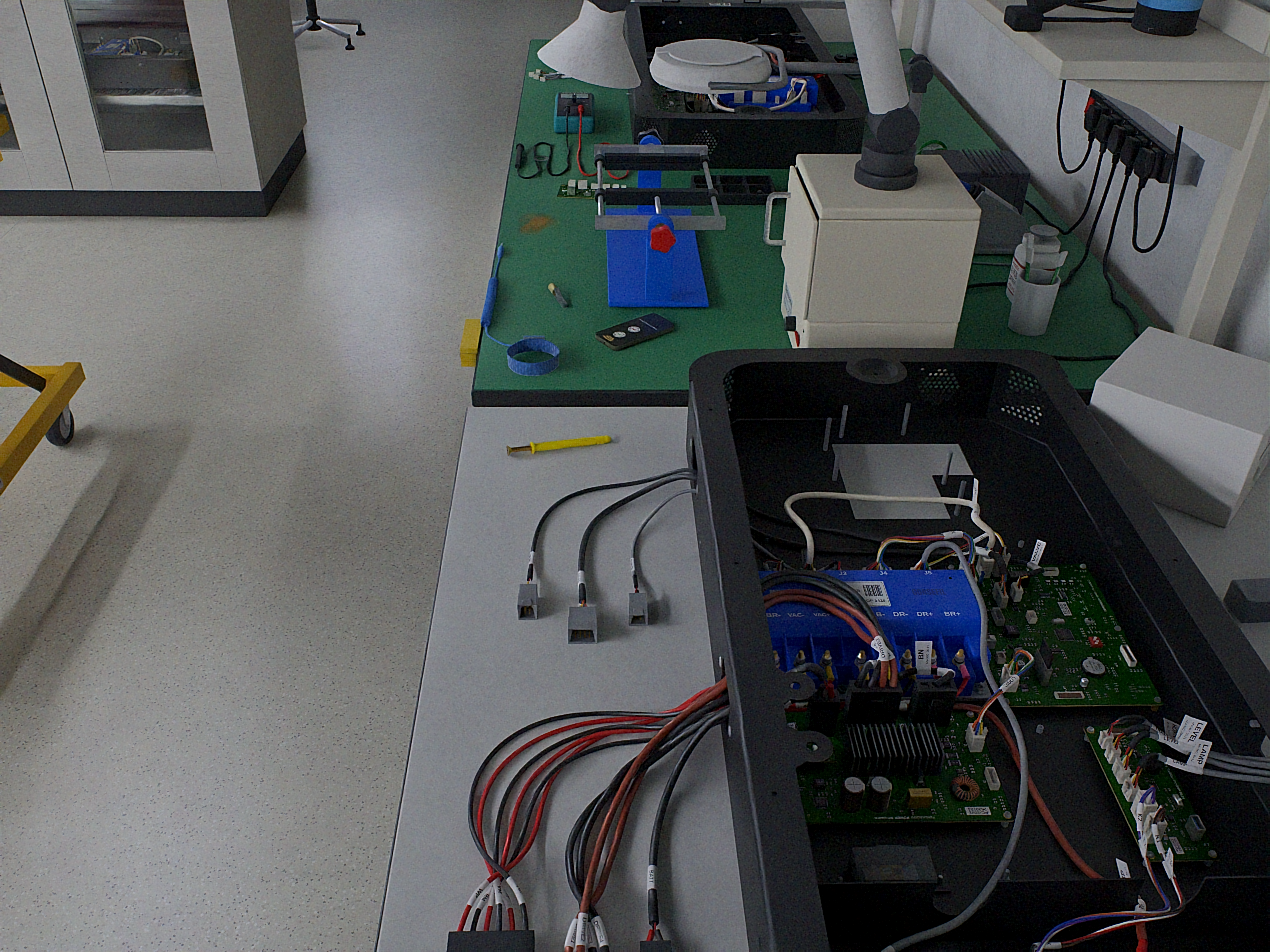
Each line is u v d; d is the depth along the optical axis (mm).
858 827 921
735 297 1722
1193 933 842
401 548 2447
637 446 1380
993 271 1814
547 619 1123
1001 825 925
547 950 829
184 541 2454
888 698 974
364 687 2107
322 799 1895
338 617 2263
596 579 1174
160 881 1761
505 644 1092
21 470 2663
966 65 2638
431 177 4279
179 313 3332
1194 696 1048
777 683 917
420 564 2403
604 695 1039
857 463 1358
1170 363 1316
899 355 1373
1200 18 1466
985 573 1161
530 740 994
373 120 4822
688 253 1823
